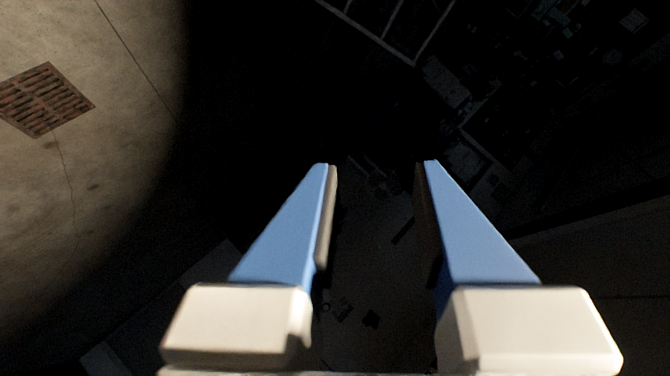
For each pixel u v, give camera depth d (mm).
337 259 3748
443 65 4512
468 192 4528
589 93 4736
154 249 2409
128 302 2767
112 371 2860
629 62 4098
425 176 65
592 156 3396
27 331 1884
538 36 4702
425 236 57
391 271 3834
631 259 1788
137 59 1165
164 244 2479
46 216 1368
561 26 3496
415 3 2740
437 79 4373
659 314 1383
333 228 66
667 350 1232
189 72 1405
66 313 2090
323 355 3309
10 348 1871
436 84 4336
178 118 1568
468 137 4970
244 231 3152
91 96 1131
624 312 1551
